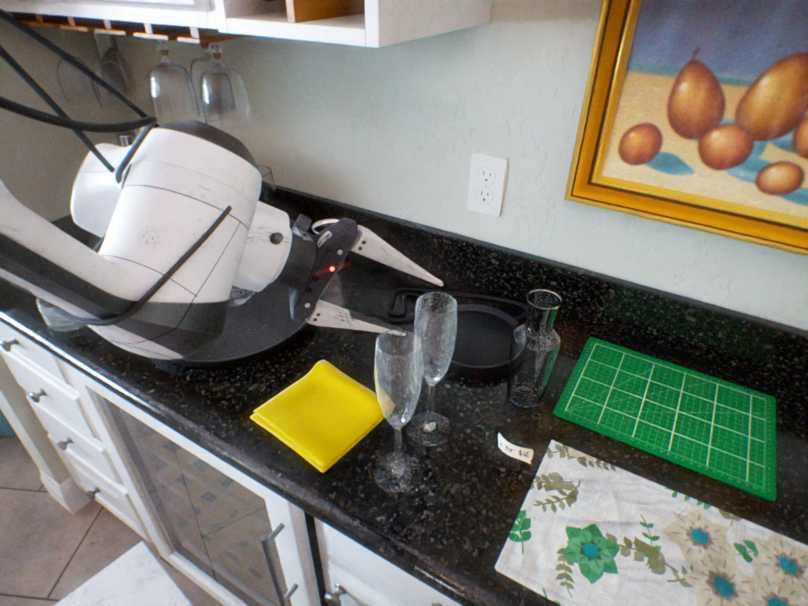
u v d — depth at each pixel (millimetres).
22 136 1181
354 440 720
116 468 1153
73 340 901
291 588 882
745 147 693
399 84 946
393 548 598
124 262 337
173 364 853
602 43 706
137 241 343
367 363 862
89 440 1208
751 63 643
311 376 816
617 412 772
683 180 757
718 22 640
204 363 833
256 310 976
